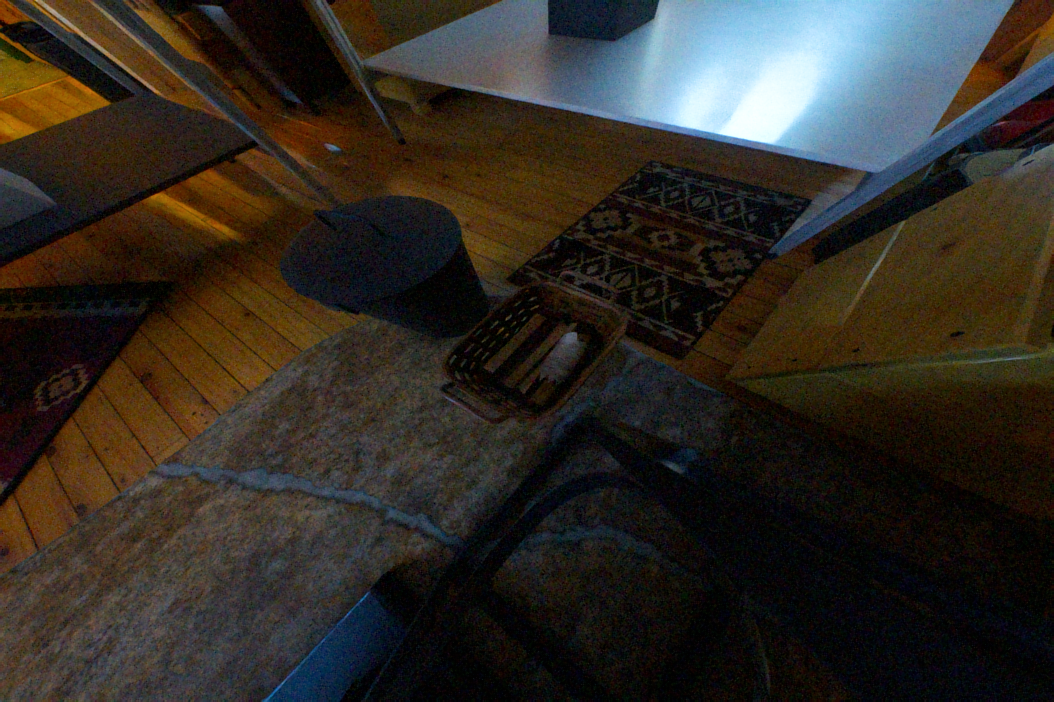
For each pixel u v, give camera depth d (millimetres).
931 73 482
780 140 428
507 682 302
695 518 71
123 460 499
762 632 303
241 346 596
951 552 320
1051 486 265
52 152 614
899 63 506
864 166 394
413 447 424
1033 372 175
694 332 519
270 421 461
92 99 1364
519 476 392
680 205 680
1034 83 265
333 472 415
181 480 430
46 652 343
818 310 376
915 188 443
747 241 610
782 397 399
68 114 1298
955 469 328
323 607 342
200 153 558
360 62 709
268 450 438
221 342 605
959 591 56
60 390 572
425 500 389
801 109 463
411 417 446
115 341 621
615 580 332
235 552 378
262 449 440
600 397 437
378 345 514
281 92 1028
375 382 480
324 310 624
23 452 514
